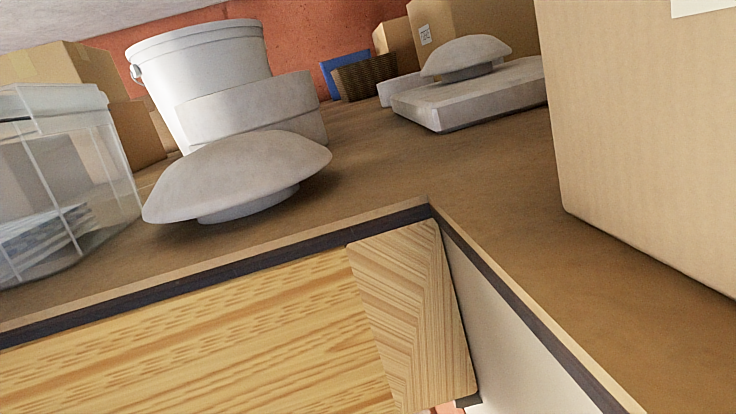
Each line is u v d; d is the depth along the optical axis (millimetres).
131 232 458
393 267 319
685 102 119
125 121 1329
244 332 316
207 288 304
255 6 2572
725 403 97
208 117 574
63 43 1133
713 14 103
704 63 110
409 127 640
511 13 1223
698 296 132
